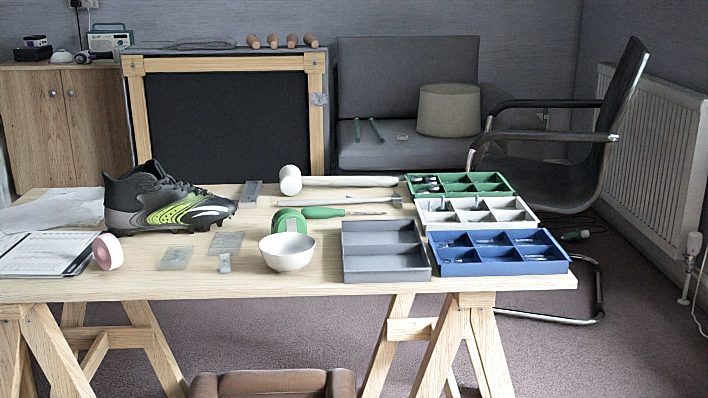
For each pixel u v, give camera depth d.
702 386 1.924
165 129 2.916
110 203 1.366
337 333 2.222
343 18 3.439
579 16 3.486
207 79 2.849
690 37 2.428
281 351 2.121
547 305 2.392
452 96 2.859
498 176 1.701
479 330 1.300
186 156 2.962
